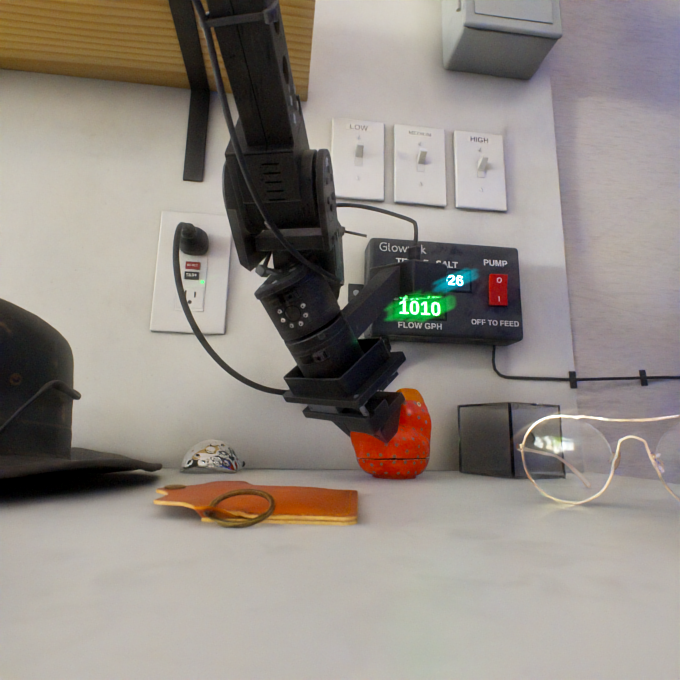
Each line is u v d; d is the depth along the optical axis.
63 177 0.562
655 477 0.605
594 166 0.687
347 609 0.109
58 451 0.350
